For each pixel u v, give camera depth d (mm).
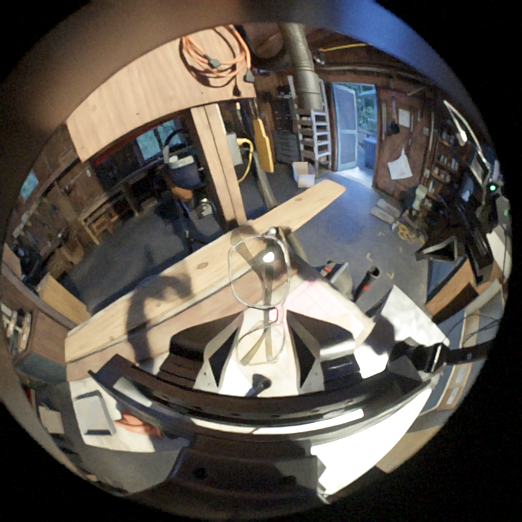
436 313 392
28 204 1279
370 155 2375
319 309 357
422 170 868
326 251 1464
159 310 445
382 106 858
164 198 3356
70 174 1917
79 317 1197
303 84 237
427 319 186
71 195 2165
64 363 513
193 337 68
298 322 87
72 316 1072
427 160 664
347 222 1650
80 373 240
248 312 411
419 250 101
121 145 374
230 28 129
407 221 1216
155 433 136
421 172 903
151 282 560
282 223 597
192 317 412
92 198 2587
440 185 615
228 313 402
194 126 404
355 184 2213
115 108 219
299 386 61
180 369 52
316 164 2343
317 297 383
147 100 256
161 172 2213
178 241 2117
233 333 108
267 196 828
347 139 2182
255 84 1994
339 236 1543
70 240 2578
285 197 2286
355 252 1337
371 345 275
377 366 212
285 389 232
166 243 2153
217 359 86
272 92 2208
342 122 1896
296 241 812
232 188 595
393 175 1435
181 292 480
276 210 661
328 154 2411
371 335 298
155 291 502
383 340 261
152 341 367
